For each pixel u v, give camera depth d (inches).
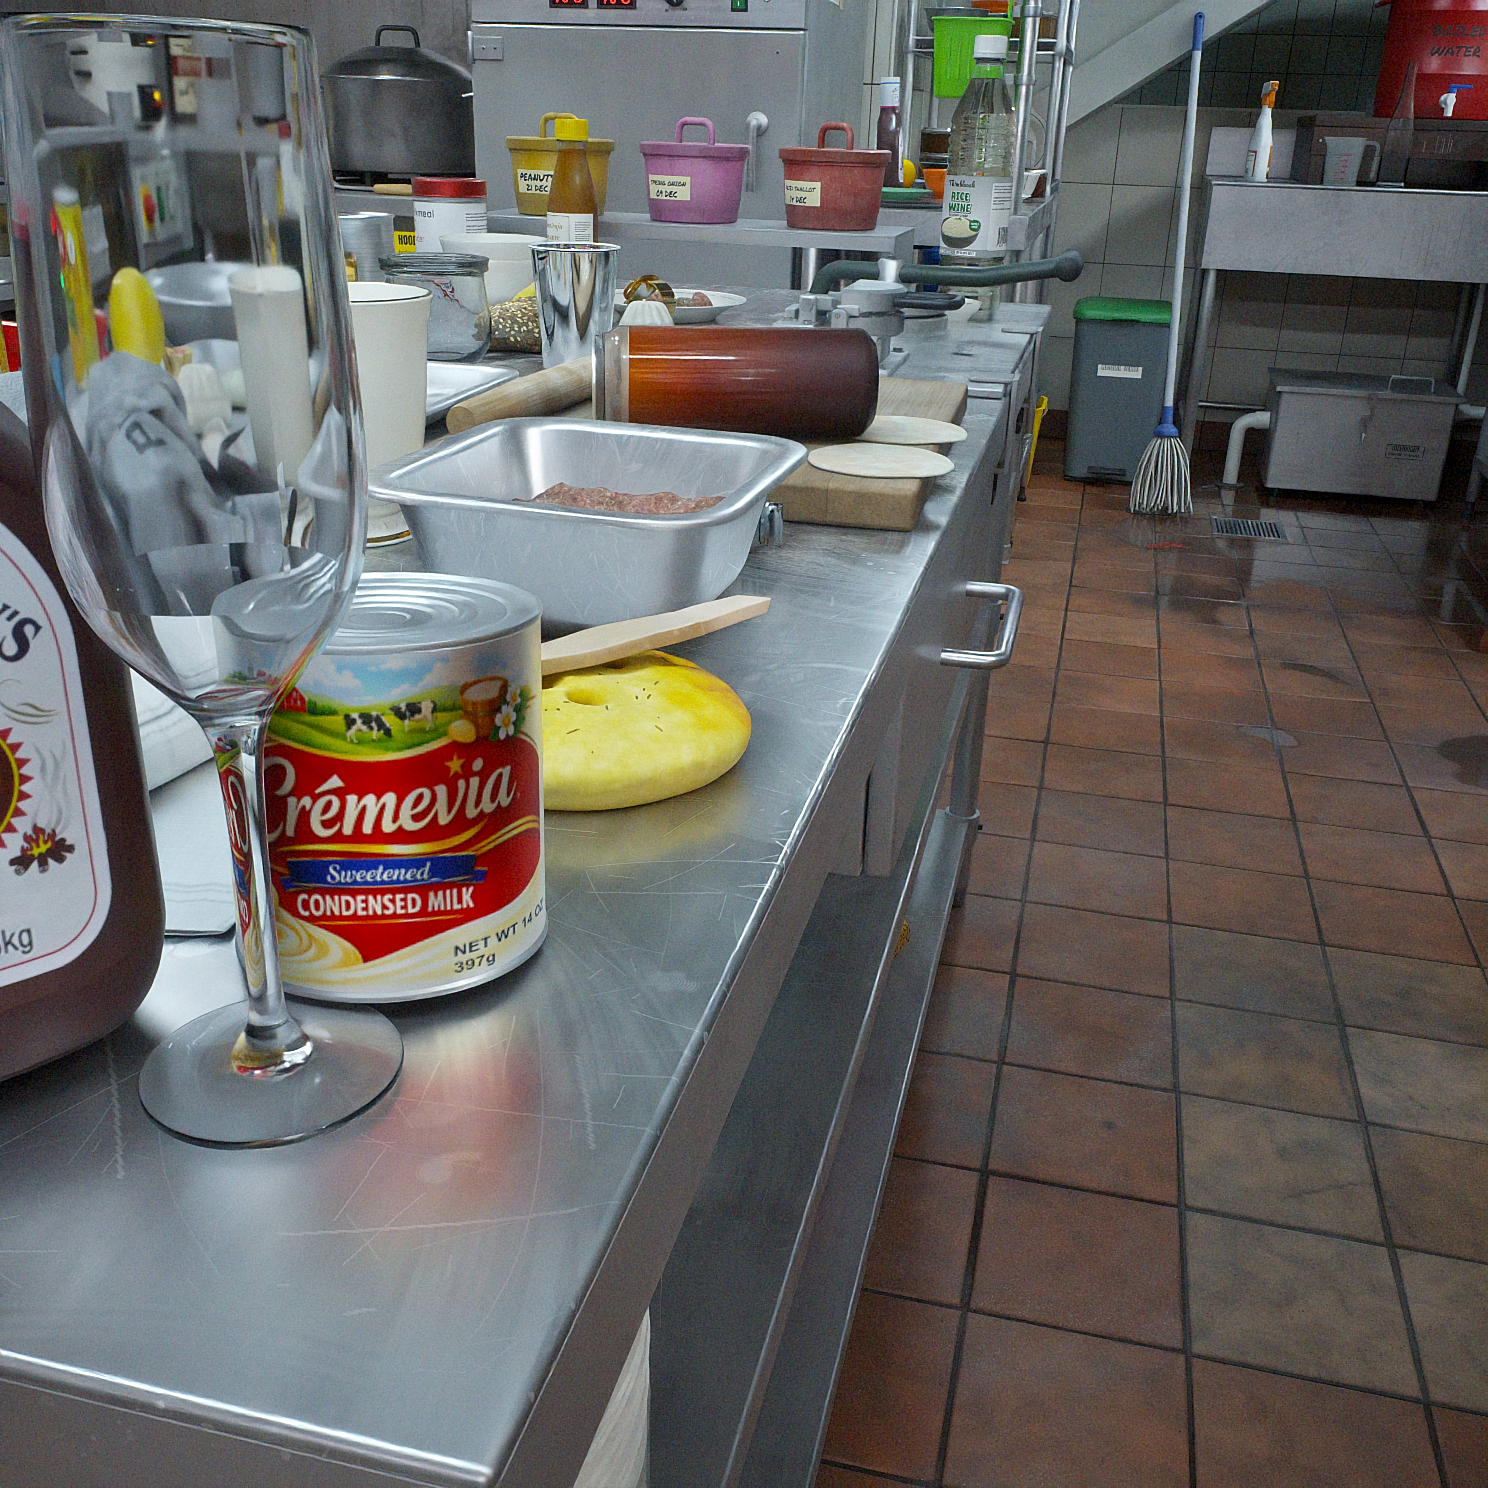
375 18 147.86
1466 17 160.23
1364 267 165.78
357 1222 11.59
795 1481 41.47
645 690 19.57
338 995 14.01
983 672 77.62
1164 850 90.90
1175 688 117.18
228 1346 10.40
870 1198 52.45
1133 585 143.13
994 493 49.86
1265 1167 63.27
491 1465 9.58
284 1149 12.36
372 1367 10.26
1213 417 202.94
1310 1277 57.32
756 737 20.87
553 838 17.79
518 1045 13.84
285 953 14.07
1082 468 183.21
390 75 126.31
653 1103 13.10
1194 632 130.45
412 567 27.98
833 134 127.74
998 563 75.42
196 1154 12.27
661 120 116.92
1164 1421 50.67
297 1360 10.30
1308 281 193.79
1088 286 200.52
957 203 66.80
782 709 21.89
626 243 121.21
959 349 54.53
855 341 34.27
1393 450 173.92
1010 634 36.98
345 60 128.02
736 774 19.68
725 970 15.18
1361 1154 64.29
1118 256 198.20
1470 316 190.77
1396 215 163.10
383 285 29.67
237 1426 9.87
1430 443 172.68
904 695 29.12
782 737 20.90
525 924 14.87
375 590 15.35
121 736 12.66
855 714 21.90
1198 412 203.18
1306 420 175.00
